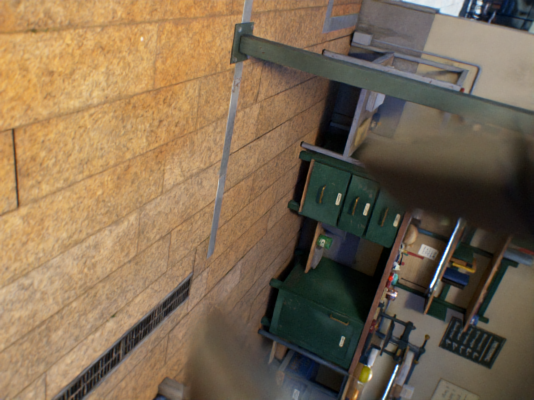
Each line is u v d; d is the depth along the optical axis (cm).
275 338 412.8
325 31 295.4
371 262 425.6
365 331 366.8
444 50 340.1
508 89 333.1
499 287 387.1
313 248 398.3
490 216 7.5
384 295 356.7
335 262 433.1
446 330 419.1
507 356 406.2
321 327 384.5
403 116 367.8
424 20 336.4
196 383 8.2
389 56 333.9
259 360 8.4
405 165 8.2
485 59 332.1
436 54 341.0
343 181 330.3
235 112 217.5
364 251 424.4
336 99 382.1
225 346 7.6
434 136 7.9
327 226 392.9
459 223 8.6
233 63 197.8
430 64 341.4
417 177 8.3
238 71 205.9
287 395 7.5
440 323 420.2
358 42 348.8
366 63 295.6
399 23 343.4
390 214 325.2
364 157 9.3
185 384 8.4
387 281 359.4
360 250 425.7
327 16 288.8
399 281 415.6
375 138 9.2
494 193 6.9
